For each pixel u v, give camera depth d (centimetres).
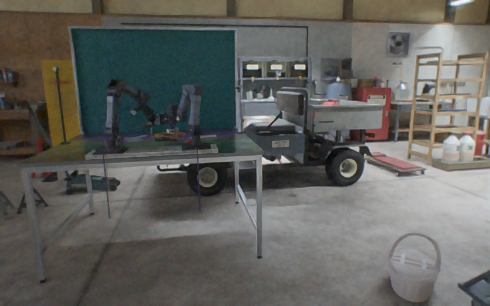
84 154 204.4
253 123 374.5
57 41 542.2
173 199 340.8
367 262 217.6
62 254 232.4
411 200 329.2
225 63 302.1
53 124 519.4
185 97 201.9
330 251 232.5
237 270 210.5
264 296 184.4
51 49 542.9
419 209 305.9
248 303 178.6
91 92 285.2
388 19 661.2
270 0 609.5
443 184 378.6
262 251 233.9
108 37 279.0
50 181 405.9
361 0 642.6
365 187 371.5
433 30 668.5
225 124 313.6
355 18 647.6
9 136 557.2
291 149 357.8
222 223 281.5
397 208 309.0
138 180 408.9
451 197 336.3
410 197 337.7
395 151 558.7
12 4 532.9
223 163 350.6
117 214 302.8
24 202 336.6
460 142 441.6
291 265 215.4
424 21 677.0
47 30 536.3
